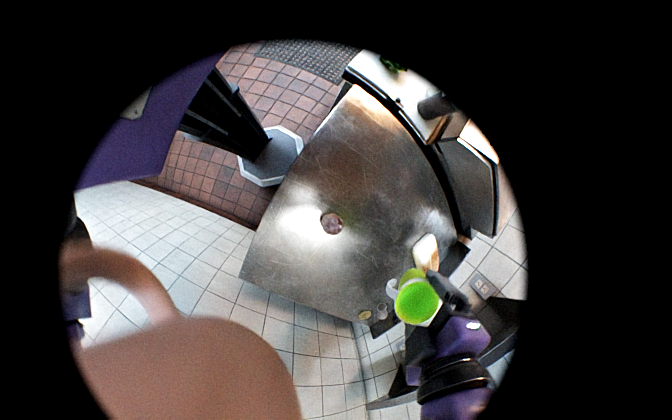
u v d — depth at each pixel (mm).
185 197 934
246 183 966
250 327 512
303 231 346
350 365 592
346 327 828
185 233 654
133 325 207
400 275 425
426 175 183
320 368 511
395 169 205
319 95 392
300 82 304
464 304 51
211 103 107
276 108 501
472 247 220
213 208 1051
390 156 186
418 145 145
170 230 586
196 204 947
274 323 589
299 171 248
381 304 519
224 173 883
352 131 165
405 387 286
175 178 808
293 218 325
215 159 778
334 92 351
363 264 403
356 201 284
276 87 342
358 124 149
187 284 468
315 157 224
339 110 131
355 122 147
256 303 619
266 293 700
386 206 278
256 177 748
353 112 128
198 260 590
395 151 172
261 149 607
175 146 570
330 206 300
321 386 437
